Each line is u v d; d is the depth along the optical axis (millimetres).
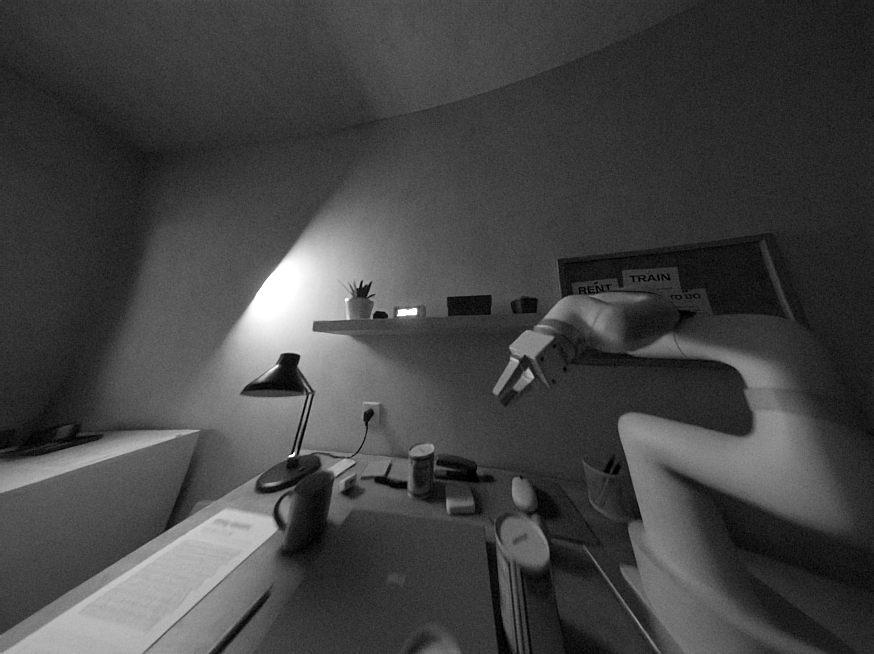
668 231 697
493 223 830
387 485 570
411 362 787
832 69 707
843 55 709
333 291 927
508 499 515
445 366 758
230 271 1071
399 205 943
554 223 778
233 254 1090
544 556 294
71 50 993
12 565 634
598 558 388
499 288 773
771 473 256
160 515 810
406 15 783
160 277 1147
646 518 341
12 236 1042
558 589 348
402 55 862
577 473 619
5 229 1035
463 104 972
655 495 326
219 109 1082
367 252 930
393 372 795
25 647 358
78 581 705
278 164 1150
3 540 622
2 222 1033
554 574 367
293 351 907
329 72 917
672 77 793
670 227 698
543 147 847
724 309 619
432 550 373
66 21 925
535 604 271
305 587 333
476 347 748
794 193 660
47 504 652
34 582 658
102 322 1146
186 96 1055
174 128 1193
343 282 925
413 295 841
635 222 721
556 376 288
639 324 245
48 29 955
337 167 1064
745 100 732
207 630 327
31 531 643
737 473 269
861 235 619
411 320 608
